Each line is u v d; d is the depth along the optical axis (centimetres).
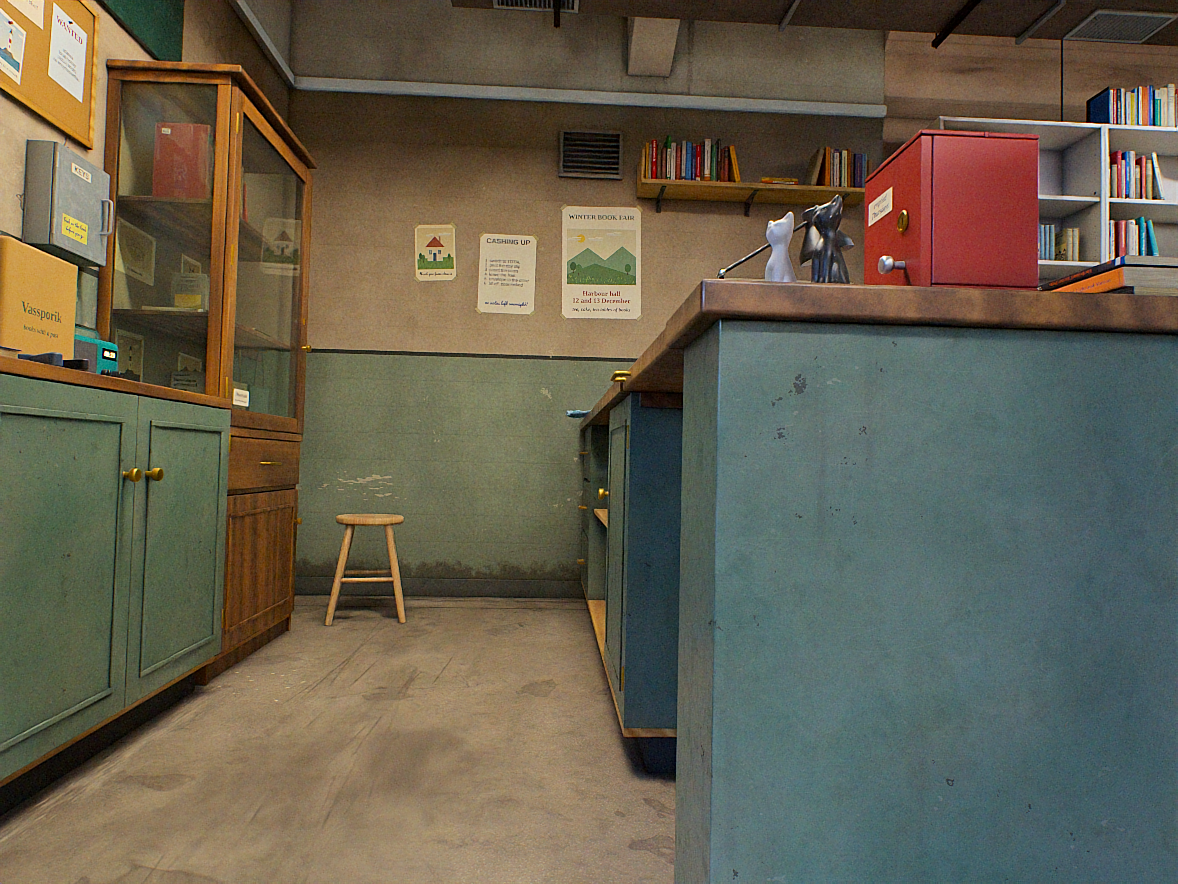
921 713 83.7
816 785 82.8
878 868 82.9
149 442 183.1
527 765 175.9
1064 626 84.9
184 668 204.0
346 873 128.6
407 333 393.4
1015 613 84.7
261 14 355.8
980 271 88.0
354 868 130.2
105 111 234.9
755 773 82.5
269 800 155.0
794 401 84.2
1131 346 86.5
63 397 150.3
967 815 83.6
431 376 393.3
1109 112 358.9
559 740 192.1
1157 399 86.5
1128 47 414.0
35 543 143.2
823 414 84.3
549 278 398.4
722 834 82.1
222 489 225.0
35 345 175.3
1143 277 87.9
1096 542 85.5
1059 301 84.2
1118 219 378.7
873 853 82.9
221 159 236.2
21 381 138.3
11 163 194.9
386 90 393.9
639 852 137.8
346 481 389.0
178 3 274.4
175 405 195.4
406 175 396.4
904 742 83.5
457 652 277.0
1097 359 86.2
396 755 180.0
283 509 289.2
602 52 404.2
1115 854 84.3
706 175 385.1
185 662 204.5
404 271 394.5
